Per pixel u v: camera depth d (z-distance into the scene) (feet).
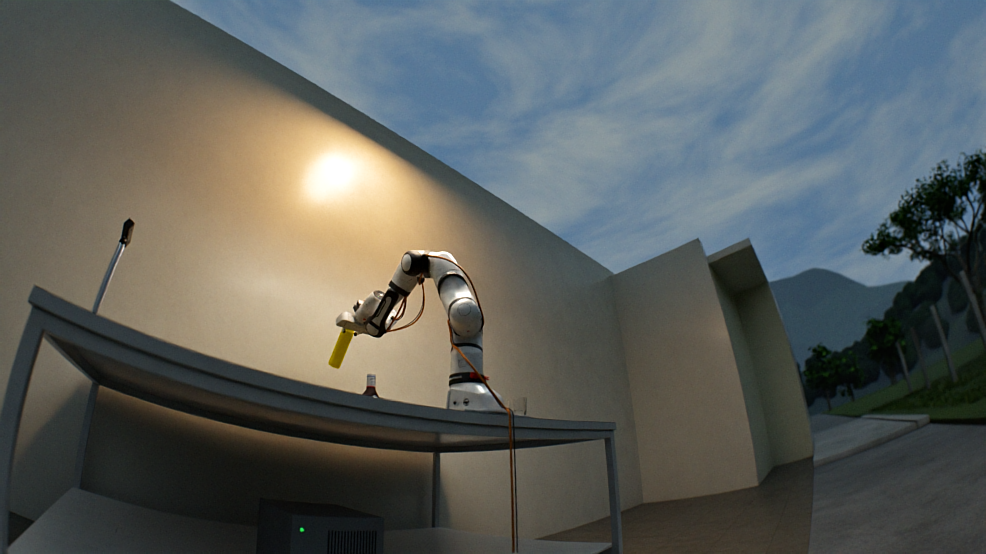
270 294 6.382
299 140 8.254
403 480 6.464
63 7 4.686
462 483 7.293
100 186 4.735
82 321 1.542
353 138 9.507
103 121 5.046
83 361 2.519
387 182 9.722
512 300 11.283
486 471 7.861
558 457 9.679
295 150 8.067
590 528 8.398
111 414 3.684
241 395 2.102
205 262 5.732
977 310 7.046
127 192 5.081
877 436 7.419
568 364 11.925
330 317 7.053
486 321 10.103
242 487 4.545
